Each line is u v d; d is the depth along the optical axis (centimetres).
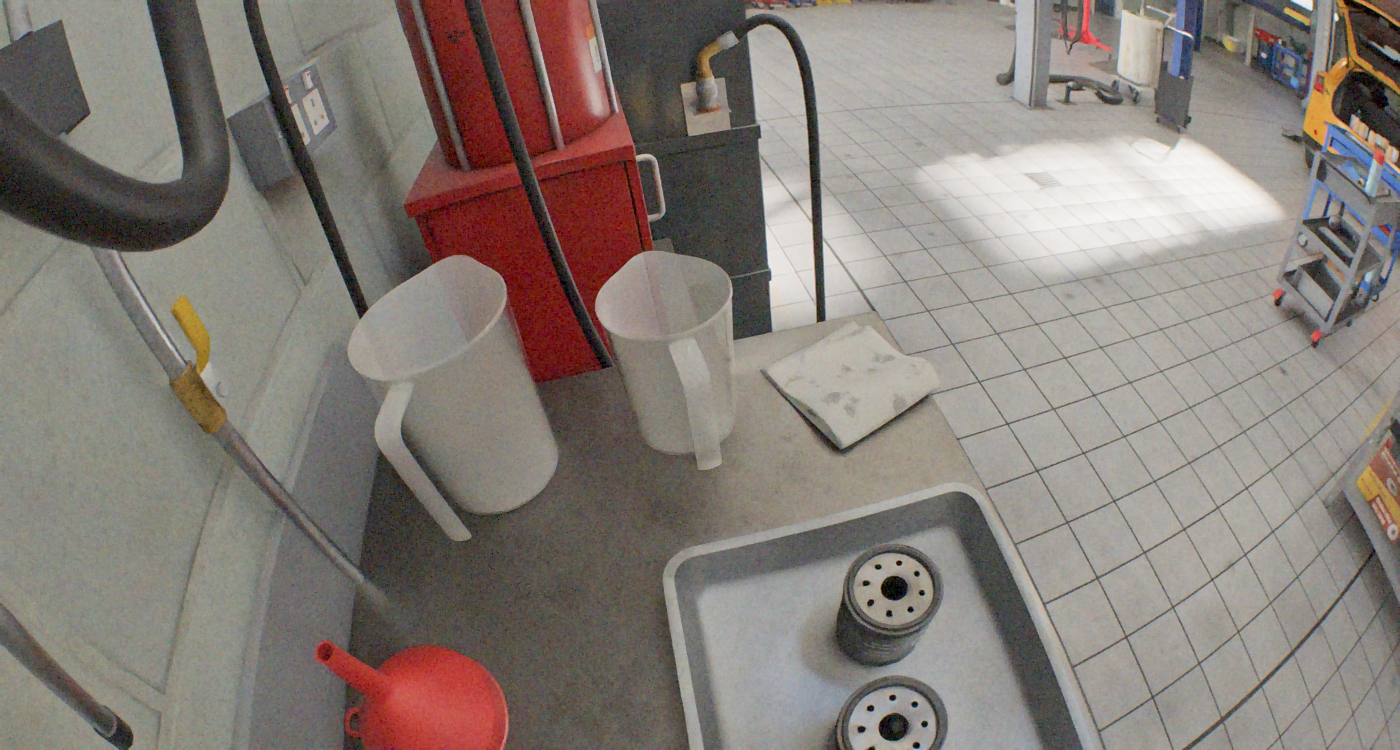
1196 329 178.6
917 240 243.0
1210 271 202.7
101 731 12.8
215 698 28.1
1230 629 98.5
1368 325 151.3
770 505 50.8
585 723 39.0
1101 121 339.1
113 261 24.2
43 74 15.2
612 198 74.4
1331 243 133.3
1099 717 98.3
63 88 17.4
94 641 19.1
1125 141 312.4
